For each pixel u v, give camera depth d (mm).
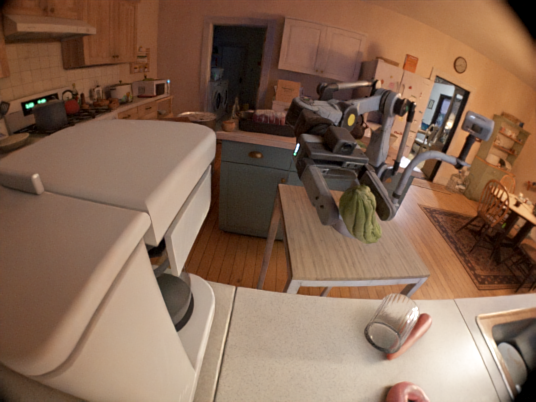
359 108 391
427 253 1940
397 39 2512
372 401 260
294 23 2419
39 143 157
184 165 144
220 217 1719
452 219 2614
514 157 2895
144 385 97
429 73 2693
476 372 269
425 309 418
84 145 157
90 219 85
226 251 1732
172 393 151
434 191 3399
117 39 1730
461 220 2631
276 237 1778
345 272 516
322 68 2739
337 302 436
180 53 3029
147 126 209
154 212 105
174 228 138
